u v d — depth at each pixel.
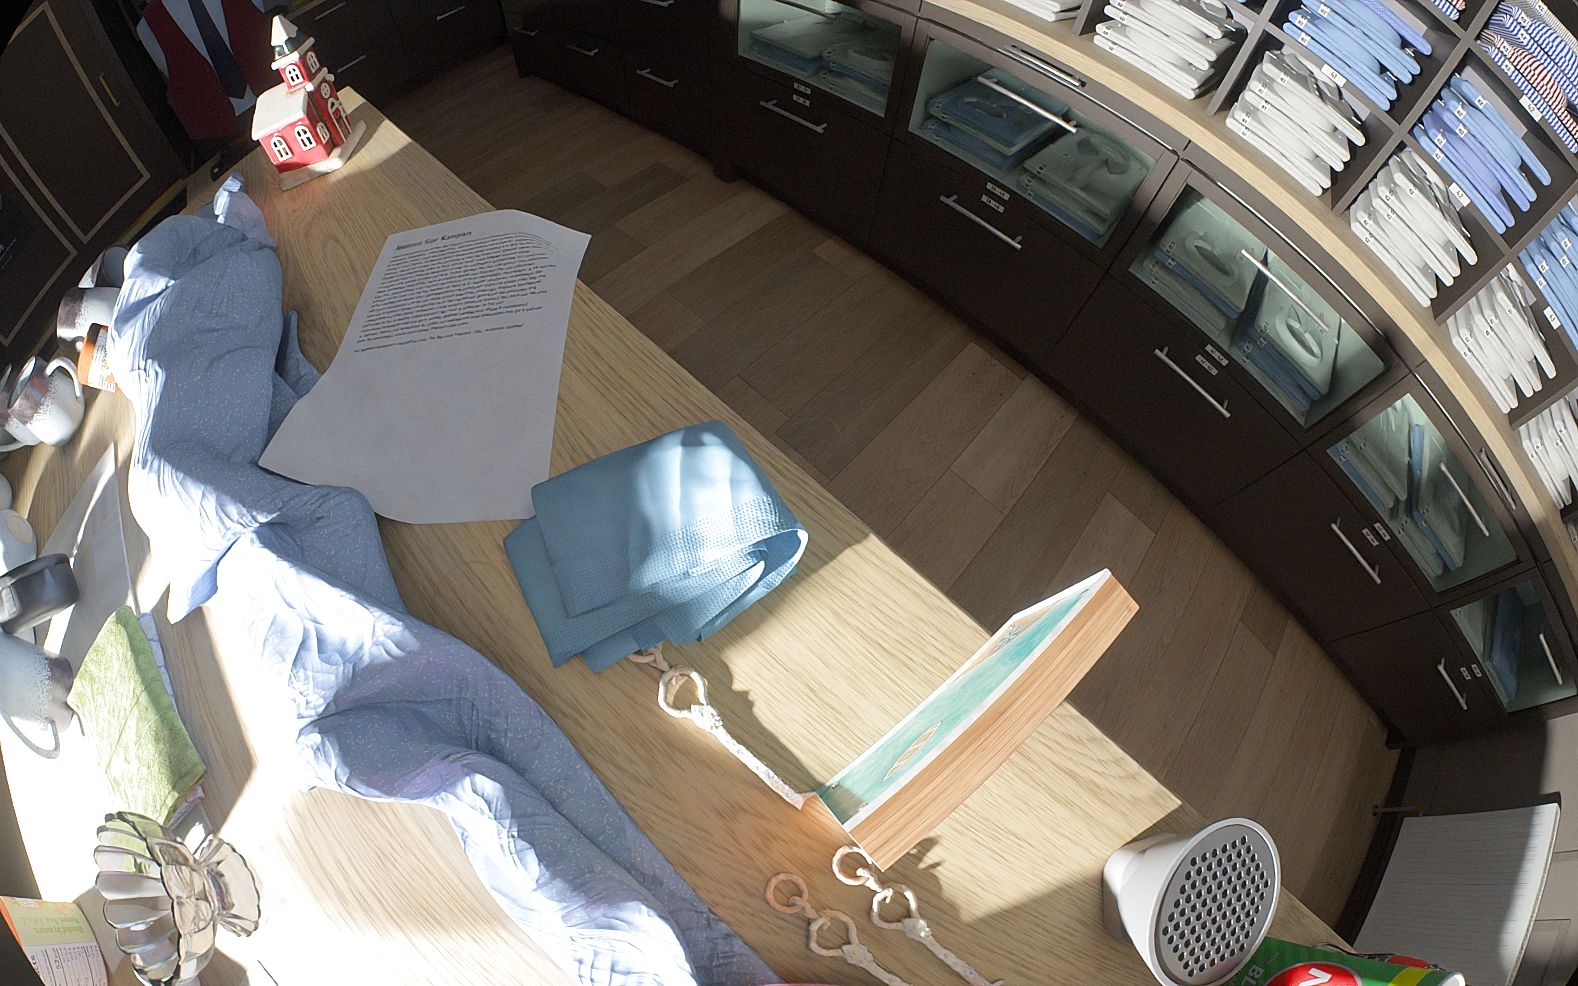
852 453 1.387
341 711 0.198
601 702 0.271
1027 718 0.189
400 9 1.695
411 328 0.360
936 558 1.291
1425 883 0.630
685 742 0.267
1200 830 0.197
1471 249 0.466
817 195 1.556
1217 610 1.283
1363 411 0.776
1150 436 1.292
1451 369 0.555
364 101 0.529
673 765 0.261
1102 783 0.268
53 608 0.175
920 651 0.296
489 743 0.242
